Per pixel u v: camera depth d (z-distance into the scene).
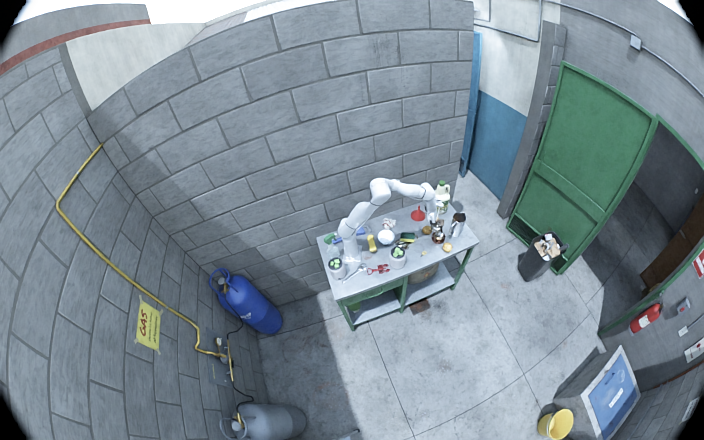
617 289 1.719
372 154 1.500
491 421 1.377
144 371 0.708
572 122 1.352
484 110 2.646
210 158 1.158
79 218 0.602
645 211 2.232
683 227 0.818
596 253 2.130
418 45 1.057
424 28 0.989
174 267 1.337
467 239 1.671
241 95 0.995
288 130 1.216
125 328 0.719
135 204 1.076
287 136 1.239
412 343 2.030
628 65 0.638
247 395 1.380
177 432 0.661
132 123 0.828
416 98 1.298
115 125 0.780
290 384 1.891
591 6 0.635
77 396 0.263
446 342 1.975
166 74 0.763
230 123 1.073
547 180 1.856
